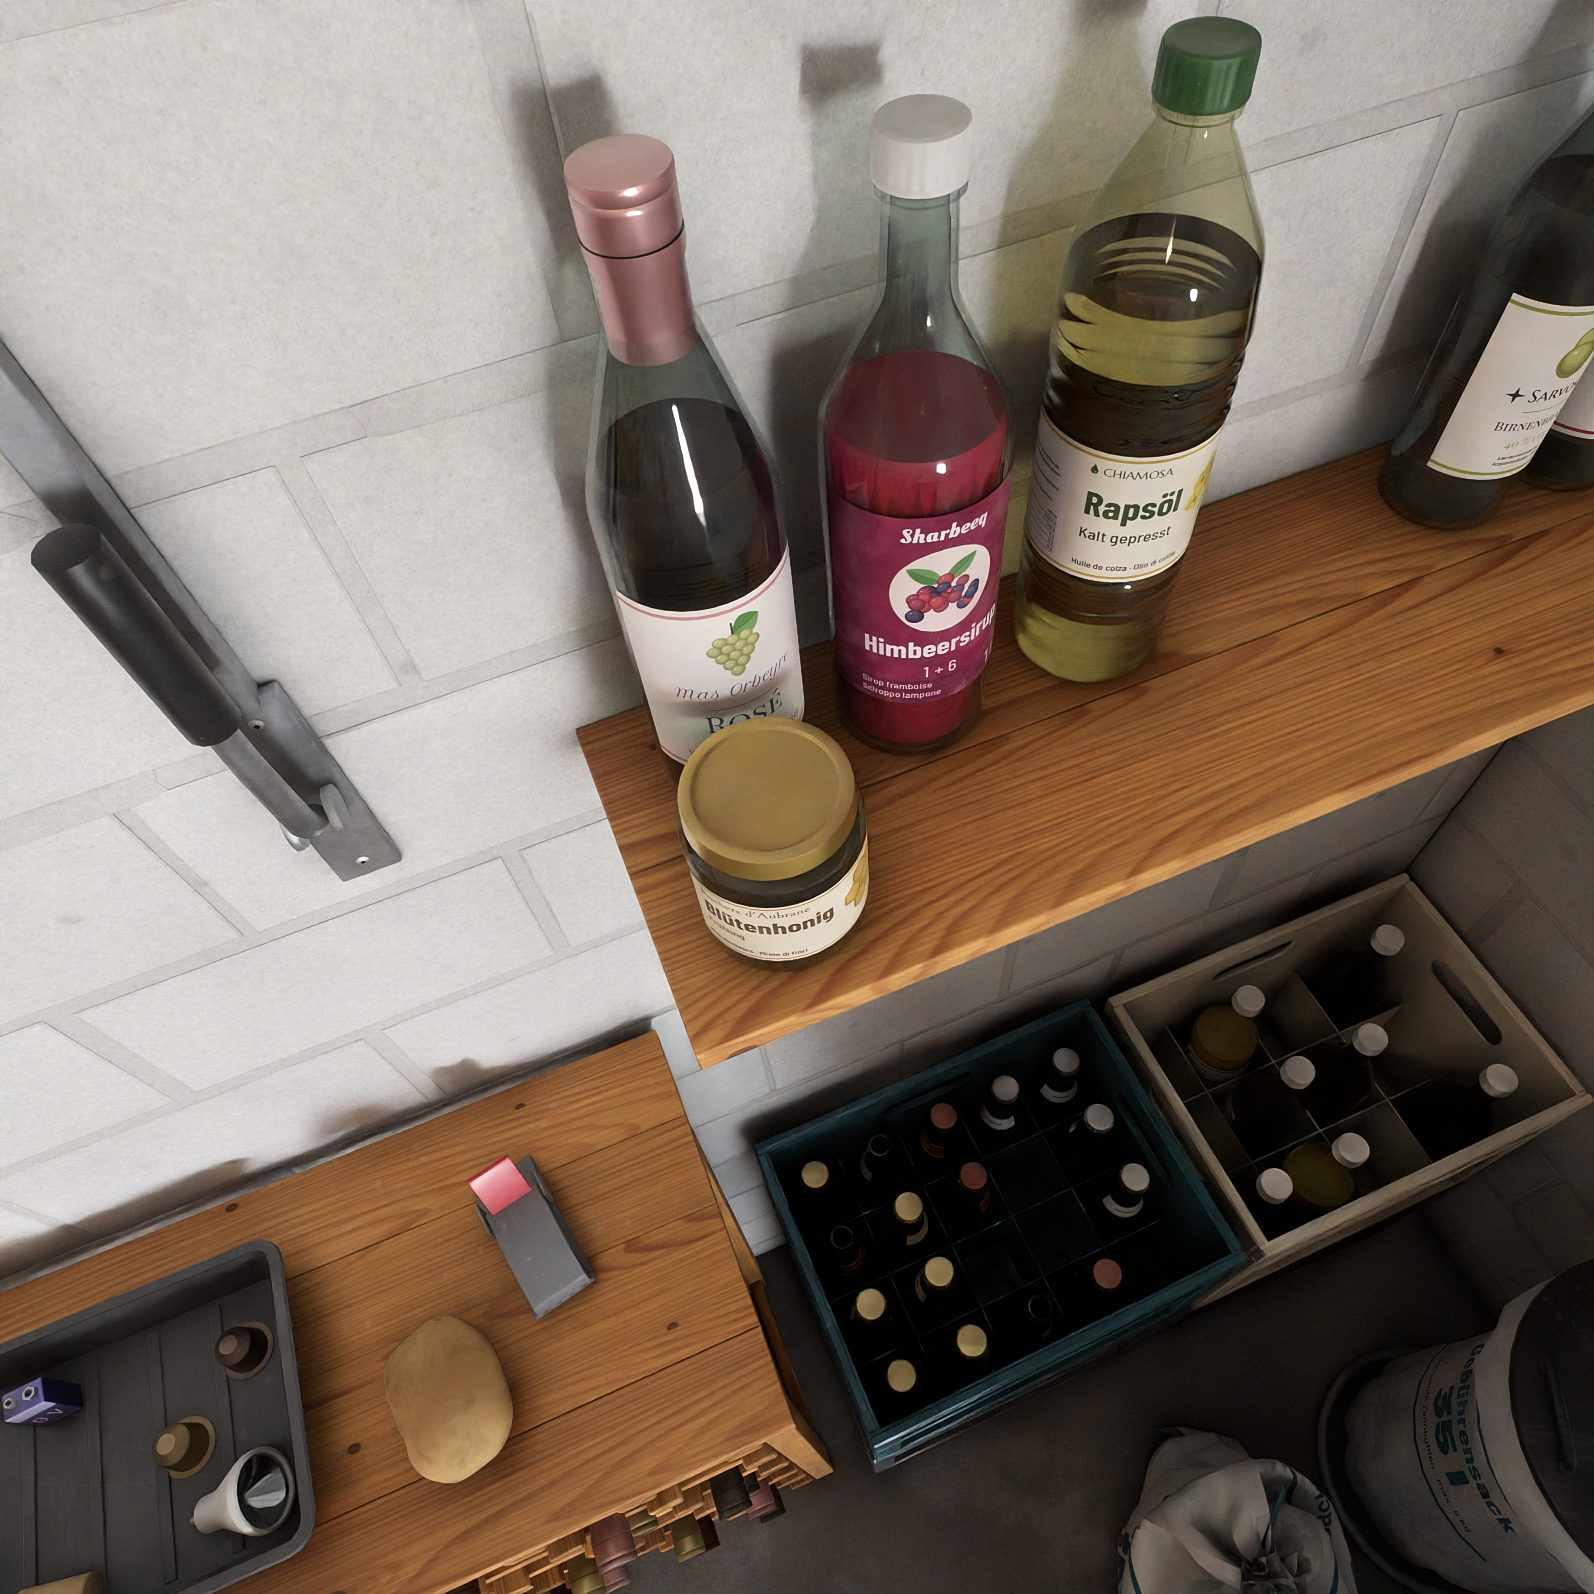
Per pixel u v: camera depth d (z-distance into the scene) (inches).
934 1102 49.85
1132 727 22.49
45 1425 29.80
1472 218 21.92
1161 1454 55.88
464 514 18.31
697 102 14.74
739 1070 41.98
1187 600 24.24
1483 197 21.60
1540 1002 49.81
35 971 22.88
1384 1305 62.50
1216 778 21.70
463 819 24.36
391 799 22.98
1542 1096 47.74
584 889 28.33
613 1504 28.23
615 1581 48.31
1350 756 21.78
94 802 20.00
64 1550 28.35
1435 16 18.04
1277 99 18.11
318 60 12.83
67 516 15.15
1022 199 17.74
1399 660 22.98
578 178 12.67
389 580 18.75
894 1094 46.58
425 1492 28.64
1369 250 21.52
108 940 23.00
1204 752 22.05
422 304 15.43
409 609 19.38
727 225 16.21
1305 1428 59.52
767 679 18.92
